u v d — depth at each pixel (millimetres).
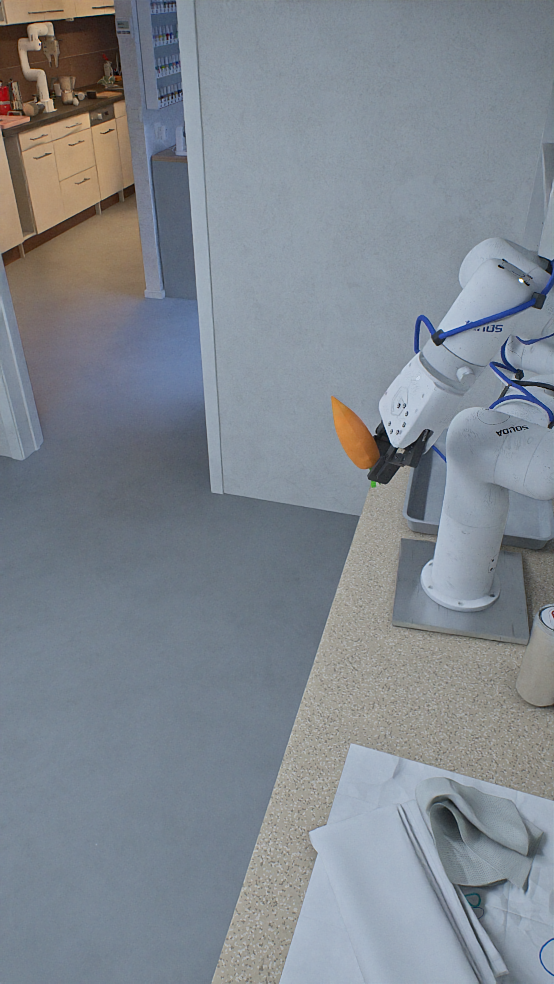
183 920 1630
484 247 873
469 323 810
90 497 2945
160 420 3449
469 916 738
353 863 779
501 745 939
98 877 1708
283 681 2178
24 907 1653
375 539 1280
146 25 3887
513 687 1015
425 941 693
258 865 814
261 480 2875
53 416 3484
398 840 793
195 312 4542
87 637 2325
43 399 3623
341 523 2800
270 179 2203
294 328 2462
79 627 2360
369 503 1367
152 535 2745
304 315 2425
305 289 2372
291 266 2340
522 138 1956
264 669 2215
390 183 2114
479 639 1088
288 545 2694
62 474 3081
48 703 2115
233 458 2852
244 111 2114
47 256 5450
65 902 1662
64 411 3523
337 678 1029
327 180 2158
